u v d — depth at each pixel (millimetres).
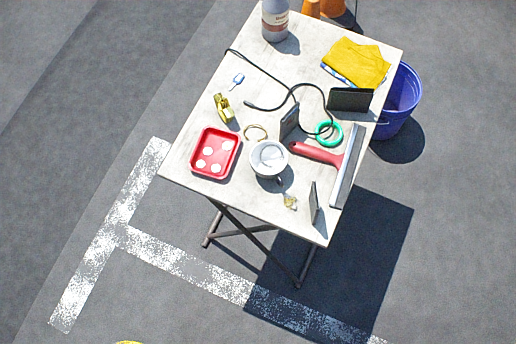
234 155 1277
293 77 1394
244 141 1317
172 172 1285
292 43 1442
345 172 1270
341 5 2328
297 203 1248
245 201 1251
